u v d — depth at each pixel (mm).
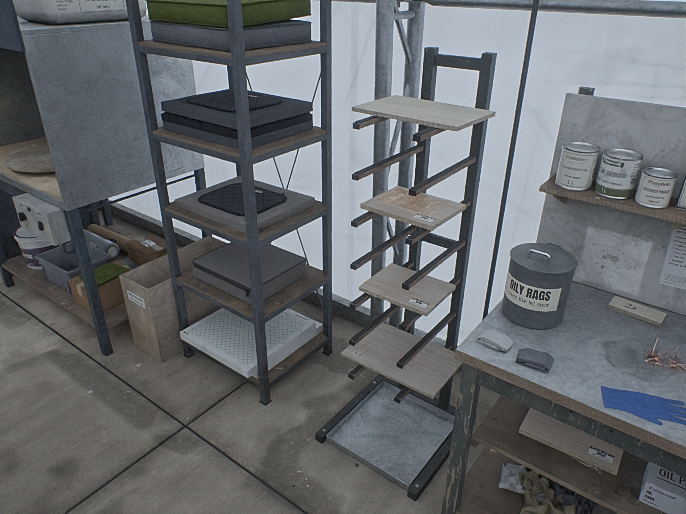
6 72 3160
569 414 1451
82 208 3920
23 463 2271
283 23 2047
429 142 2069
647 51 1854
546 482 1942
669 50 1814
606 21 1893
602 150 1702
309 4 2116
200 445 2365
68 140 2394
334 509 2090
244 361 2549
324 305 2793
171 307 2790
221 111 2131
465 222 2072
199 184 3068
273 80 2957
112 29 2404
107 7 2409
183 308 2765
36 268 3375
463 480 1847
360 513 2075
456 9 2197
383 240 2561
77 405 2574
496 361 1524
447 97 2368
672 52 1811
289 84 2899
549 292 1593
